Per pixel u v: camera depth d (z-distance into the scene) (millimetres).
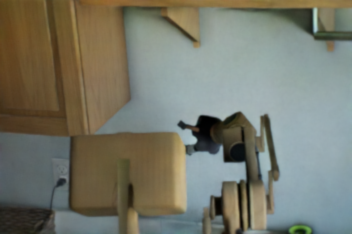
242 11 2276
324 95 2287
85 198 1255
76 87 2151
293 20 2239
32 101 2214
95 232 2691
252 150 1815
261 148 1907
